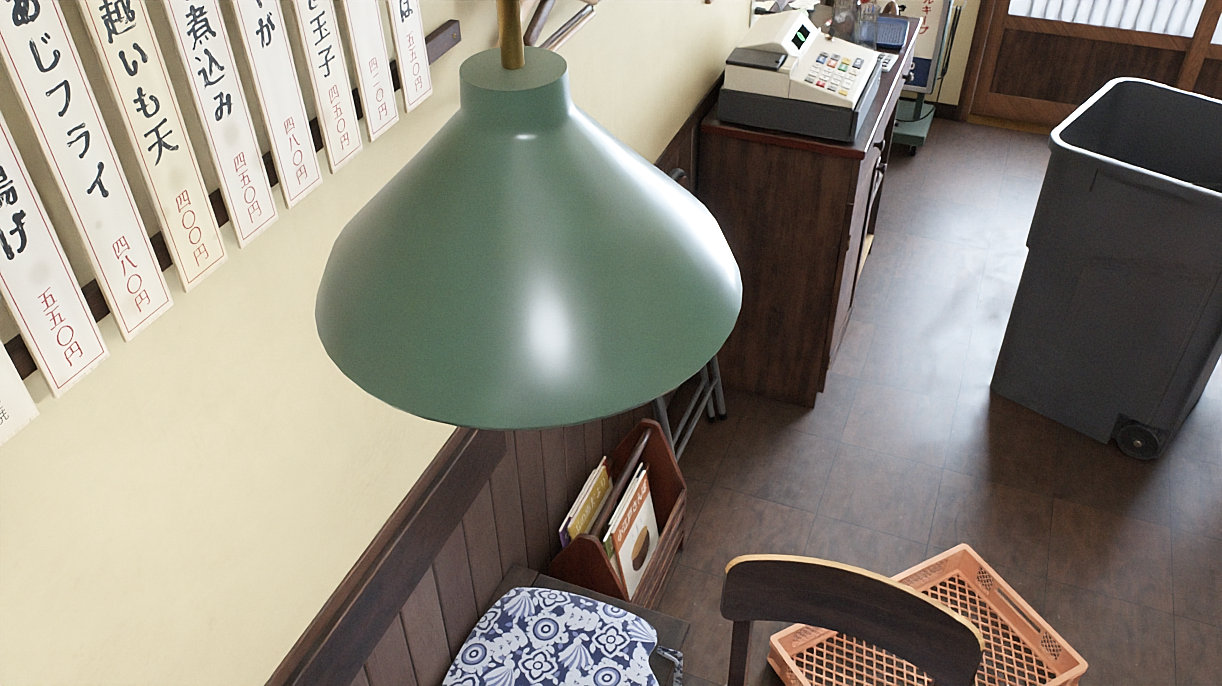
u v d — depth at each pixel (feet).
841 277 9.099
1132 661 7.889
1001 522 8.996
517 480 6.672
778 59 8.253
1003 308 11.432
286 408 4.040
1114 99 9.558
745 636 5.792
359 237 1.965
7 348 2.723
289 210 3.765
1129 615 8.220
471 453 5.692
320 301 2.014
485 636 6.356
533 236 1.784
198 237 3.217
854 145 8.322
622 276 1.823
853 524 8.996
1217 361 9.944
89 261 2.846
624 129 7.043
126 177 3.005
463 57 4.713
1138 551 8.727
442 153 1.853
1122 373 9.226
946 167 13.932
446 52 4.560
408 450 5.113
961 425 9.964
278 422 4.011
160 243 3.125
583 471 8.008
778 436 9.872
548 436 7.042
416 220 1.846
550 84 1.771
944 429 9.923
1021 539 8.843
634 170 1.938
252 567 4.074
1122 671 7.822
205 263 3.272
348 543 4.760
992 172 13.812
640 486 7.890
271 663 4.373
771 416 10.094
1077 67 14.189
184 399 3.467
